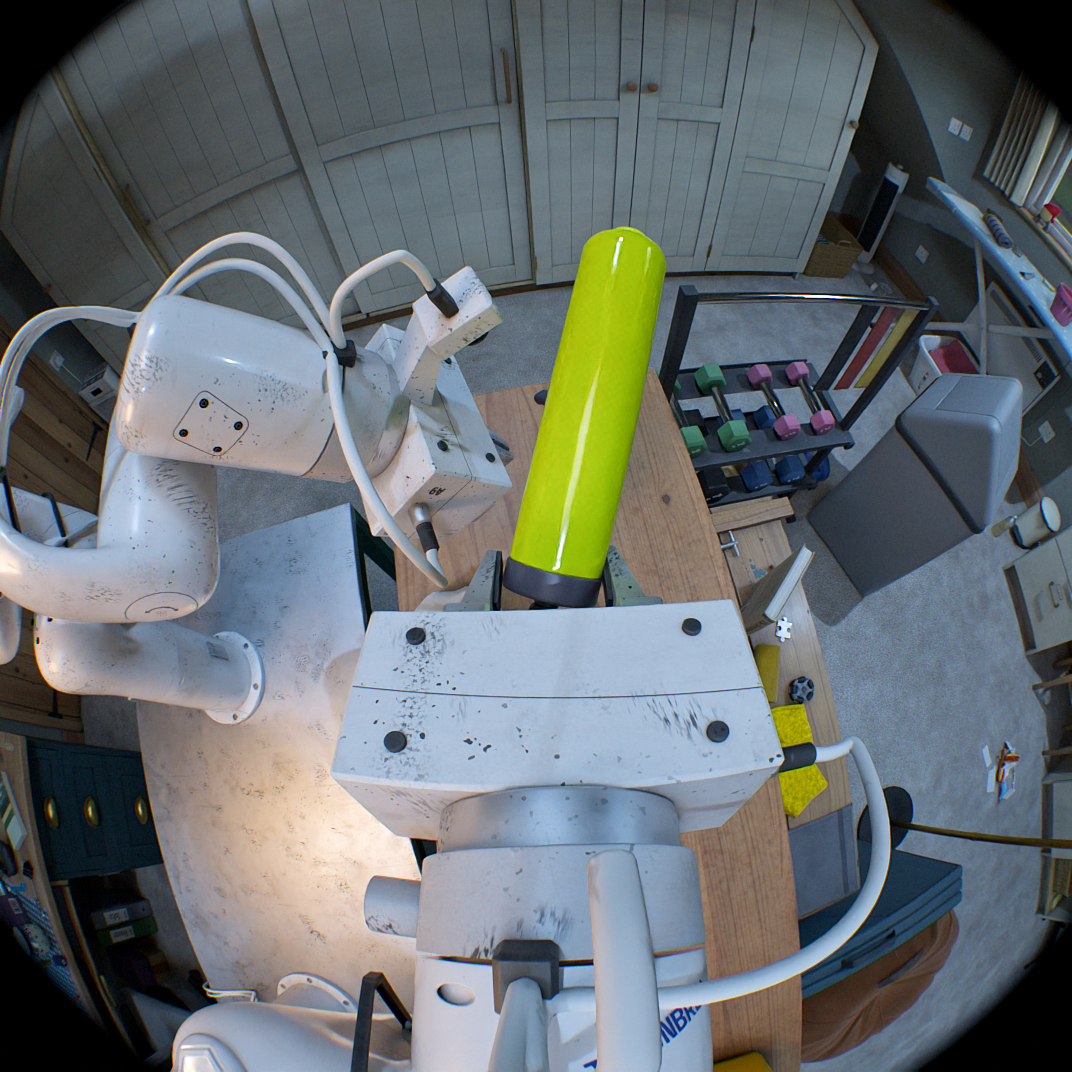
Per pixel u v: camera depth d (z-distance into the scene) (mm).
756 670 124
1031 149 621
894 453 994
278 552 585
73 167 661
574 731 114
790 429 1037
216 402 159
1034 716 1072
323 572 571
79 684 243
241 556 585
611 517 192
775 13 715
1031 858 782
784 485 1314
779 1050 247
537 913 72
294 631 541
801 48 832
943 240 1541
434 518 267
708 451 1083
